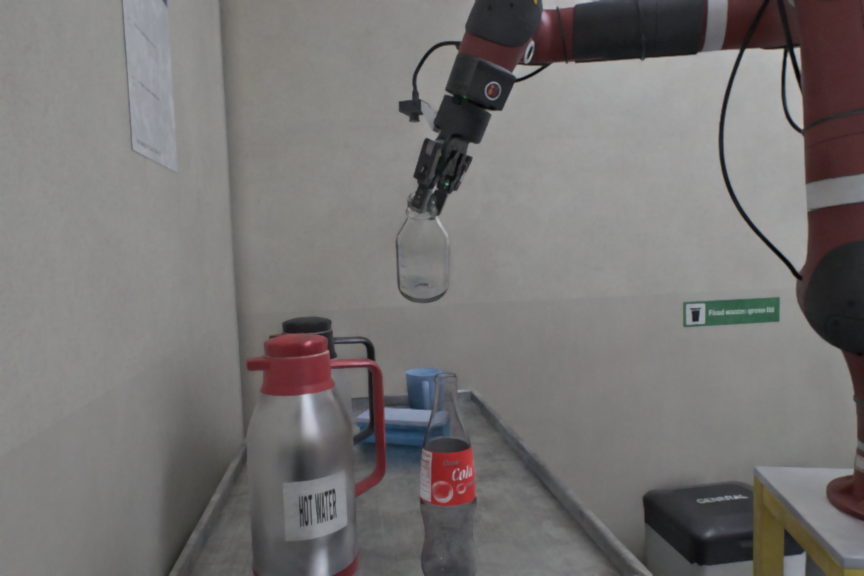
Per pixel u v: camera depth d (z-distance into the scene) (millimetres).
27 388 457
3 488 419
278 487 575
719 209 1625
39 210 488
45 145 503
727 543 1320
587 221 1561
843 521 808
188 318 959
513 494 811
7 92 447
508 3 778
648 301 1606
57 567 492
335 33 1422
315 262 1447
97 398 587
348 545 610
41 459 474
